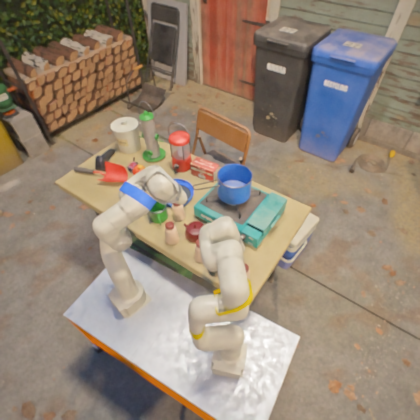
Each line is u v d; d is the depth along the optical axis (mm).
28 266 2063
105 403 1535
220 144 2952
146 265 1467
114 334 1251
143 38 4162
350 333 1763
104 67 3078
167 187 934
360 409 1515
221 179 1347
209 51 3395
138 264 1471
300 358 1675
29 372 1630
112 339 1237
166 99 3523
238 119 3241
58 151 2893
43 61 2594
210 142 2974
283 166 2737
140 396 1556
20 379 1609
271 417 1495
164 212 1344
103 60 3046
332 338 1745
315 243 2183
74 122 3218
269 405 1084
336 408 1519
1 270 2043
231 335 971
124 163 1658
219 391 1114
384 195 2497
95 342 1538
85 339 1744
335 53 2081
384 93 2606
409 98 2520
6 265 2068
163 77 3834
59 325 1797
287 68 2381
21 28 2833
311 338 1746
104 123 3202
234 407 1081
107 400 1544
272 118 2809
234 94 3594
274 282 1982
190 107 3404
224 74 3474
